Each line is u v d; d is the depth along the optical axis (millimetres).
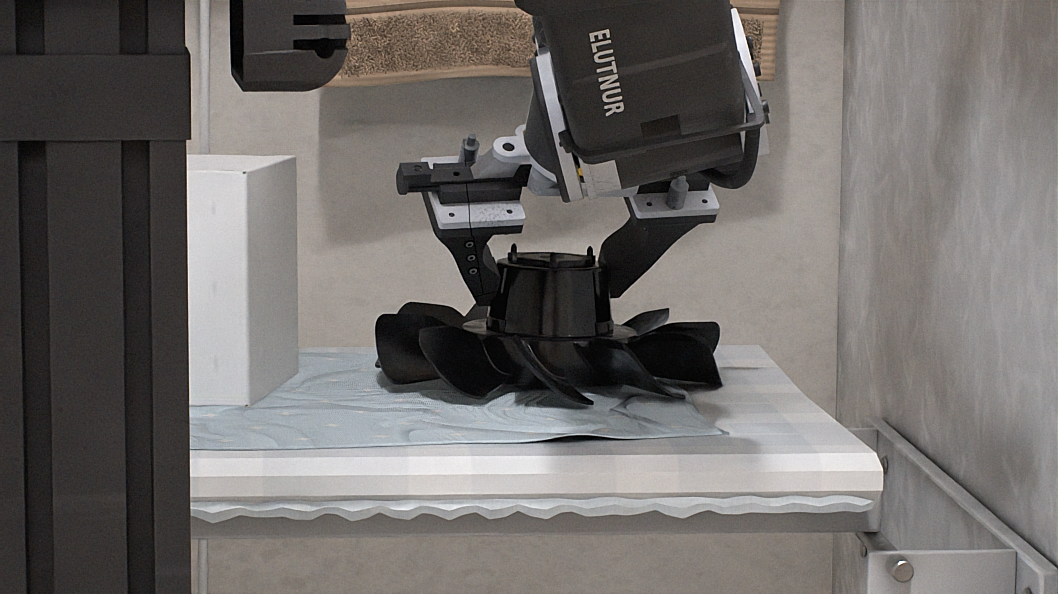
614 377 1312
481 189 1287
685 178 1302
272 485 1148
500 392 1321
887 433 1473
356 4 1546
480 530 1215
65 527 800
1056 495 1165
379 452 1167
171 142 789
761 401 1302
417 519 1212
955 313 1350
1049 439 1176
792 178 1648
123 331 795
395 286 1639
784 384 1353
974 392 1311
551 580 1671
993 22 1271
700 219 1320
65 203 787
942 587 1189
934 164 1395
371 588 1664
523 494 1157
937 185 1388
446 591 1667
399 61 1550
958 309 1343
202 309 1263
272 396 1305
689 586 1678
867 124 1565
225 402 1267
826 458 1169
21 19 788
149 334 805
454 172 1290
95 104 783
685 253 1649
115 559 804
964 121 1329
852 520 1227
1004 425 1254
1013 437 1237
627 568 1674
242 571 1656
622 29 897
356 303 1639
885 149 1516
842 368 1644
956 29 1345
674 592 1678
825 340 1663
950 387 1361
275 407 1273
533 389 1330
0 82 779
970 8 1316
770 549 1679
